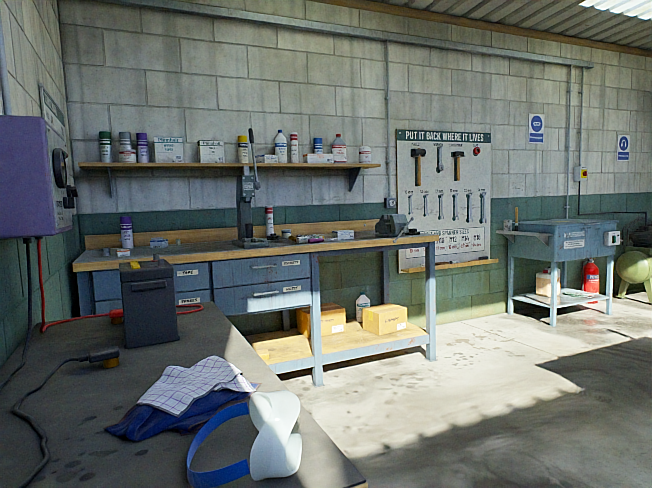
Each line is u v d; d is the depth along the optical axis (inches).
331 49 128.79
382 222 113.23
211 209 118.49
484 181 156.02
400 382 107.15
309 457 23.94
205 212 117.81
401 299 146.59
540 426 84.83
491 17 149.60
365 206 137.93
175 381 33.66
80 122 104.10
